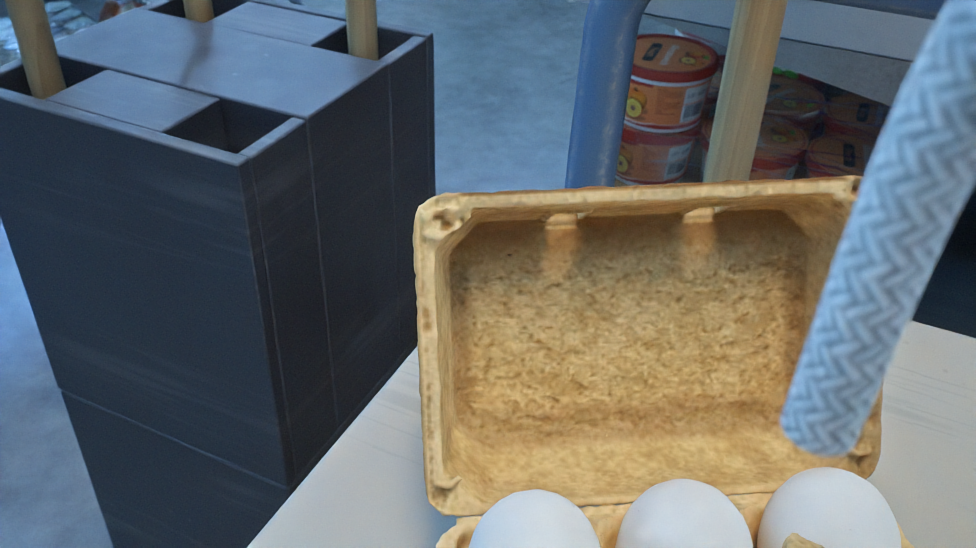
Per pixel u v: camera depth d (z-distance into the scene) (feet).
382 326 2.671
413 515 1.131
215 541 2.762
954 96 0.201
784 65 2.373
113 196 2.091
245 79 2.188
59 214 2.228
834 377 0.263
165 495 2.753
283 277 2.114
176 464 2.621
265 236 2.003
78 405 2.705
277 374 2.207
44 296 2.464
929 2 1.189
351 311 2.468
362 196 2.351
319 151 2.108
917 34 2.190
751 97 1.528
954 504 1.160
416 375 1.340
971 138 0.207
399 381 1.329
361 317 2.532
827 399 0.269
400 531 1.111
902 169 0.219
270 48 2.349
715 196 0.971
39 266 2.396
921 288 0.244
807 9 2.274
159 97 2.106
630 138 2.862
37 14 2.089
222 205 1.934
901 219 0.226
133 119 2.012
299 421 2.371
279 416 2.270
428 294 0.956
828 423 0.274
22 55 2.136
